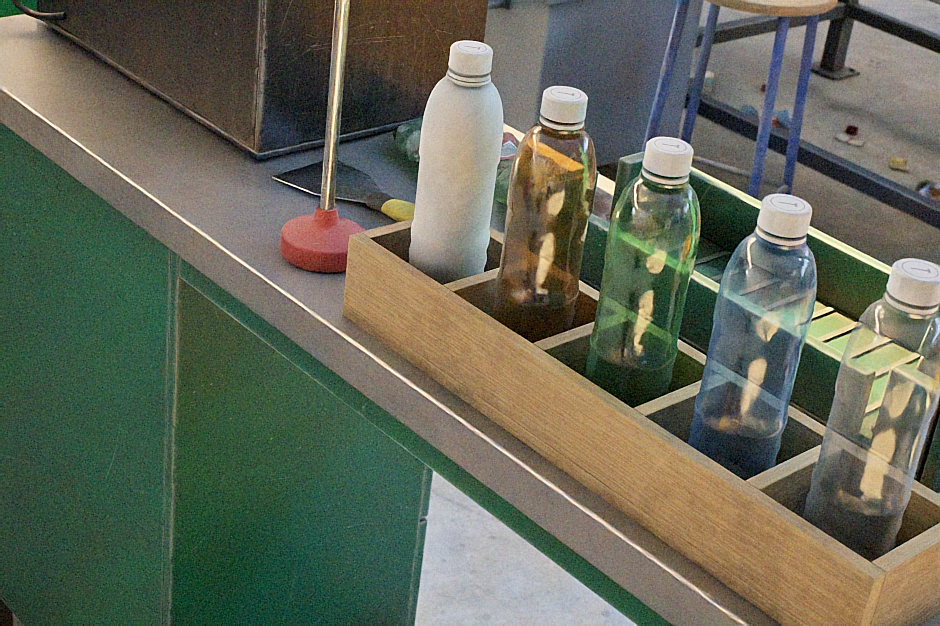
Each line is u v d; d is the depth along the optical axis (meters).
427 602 2.333
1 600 2.118
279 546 1.758
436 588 2.363
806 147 3.490
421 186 1.230
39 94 1.634
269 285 1.341
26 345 1.795
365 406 1.314
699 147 3.983
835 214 3.717
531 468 1.143
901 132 4.236
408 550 1.918
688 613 1.053
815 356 1.211
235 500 1.680
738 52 4.657
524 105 3.299
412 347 1.243
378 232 1.281
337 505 1.794
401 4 1.575
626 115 3.482
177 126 1.601
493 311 1.251
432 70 1.642
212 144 1.572
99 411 1.694
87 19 1.724
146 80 1.661
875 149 4.107
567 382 1.116
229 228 1.418
